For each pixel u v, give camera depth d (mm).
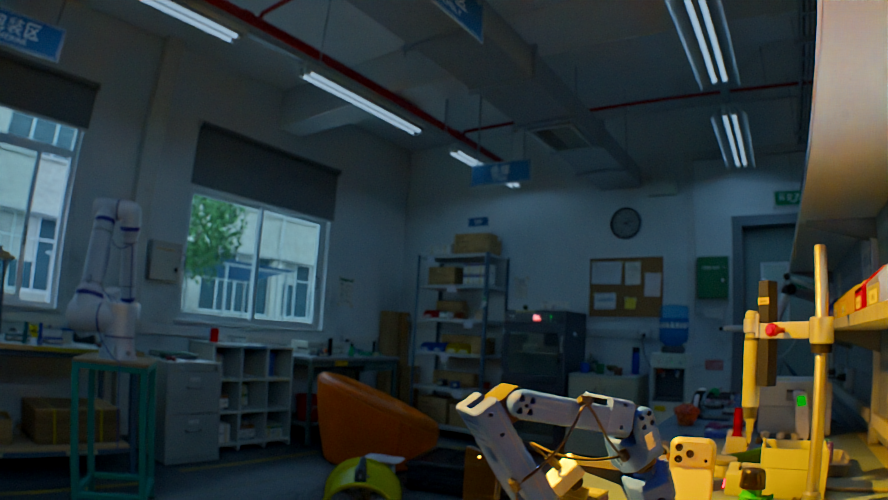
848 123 732
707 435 1465
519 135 5669
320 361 4427
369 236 5833
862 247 1501
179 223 3916
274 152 4737
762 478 635
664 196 4703
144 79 3624
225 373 4029
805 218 1373
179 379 3289
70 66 3099
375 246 5911
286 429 4287
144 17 3406
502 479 452
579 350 4737
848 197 1127
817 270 811
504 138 5770
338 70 3471
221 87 4245
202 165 4083
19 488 2114
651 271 4663
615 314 4791
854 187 1046
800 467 818
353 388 3716
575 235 5145
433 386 5287
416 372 5799
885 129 726
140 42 3570
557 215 5284
